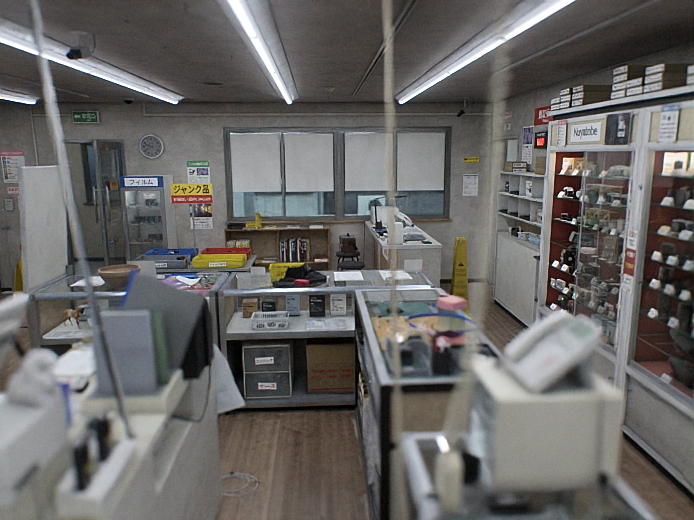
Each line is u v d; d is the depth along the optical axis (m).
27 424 1.317
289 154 7.337
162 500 1.853
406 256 5.498
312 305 4.139
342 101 7.126
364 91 6.016
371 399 2.620
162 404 1.918
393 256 1.573
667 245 3.198
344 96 6.518
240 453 3.359
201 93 6.106
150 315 1.914
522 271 5.712
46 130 7.038
